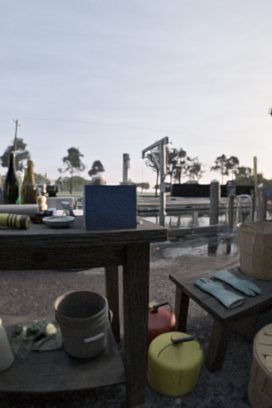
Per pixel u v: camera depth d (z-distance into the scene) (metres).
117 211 0.511
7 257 0.451
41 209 0.752
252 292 0.807
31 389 0.452
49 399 0.558
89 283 1.835
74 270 2.101
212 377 0.703
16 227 0.464
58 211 0.886
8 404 0.471
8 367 0.525
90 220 0.490
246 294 0.811
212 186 4.331
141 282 0.547
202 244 3.280
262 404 0.431
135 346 0.553
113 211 0.508
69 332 0.647
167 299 1.547
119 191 0.510
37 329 0.768
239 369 0.719
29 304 1.340
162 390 0.633
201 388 0.645
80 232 0.465
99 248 0.528
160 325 0.910
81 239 0.462
